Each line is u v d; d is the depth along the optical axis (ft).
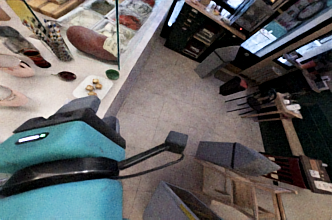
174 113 5.806
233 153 3.707
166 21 6.947
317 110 6.916
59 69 1.763
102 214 0.178
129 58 2.413
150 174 4.235
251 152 3.301
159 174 4.359
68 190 0.177
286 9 5.511
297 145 6.704
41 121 0.292
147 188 4.018
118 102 3.560
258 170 3.318
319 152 6.157
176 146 0.340
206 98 7.303
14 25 1.758
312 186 4.035
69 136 0.216
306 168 4.340
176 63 7.513
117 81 2.081
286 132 6.853
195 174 4.941
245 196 3.441
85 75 1.888
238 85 6.653
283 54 7.650
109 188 0.218
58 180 0.201
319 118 6.704
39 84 1.578
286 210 5.658
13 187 0.185
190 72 7.733
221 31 6.241
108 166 0.258
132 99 5.178
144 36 2.904
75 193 0.179
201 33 6.397
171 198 3.174
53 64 1.757
